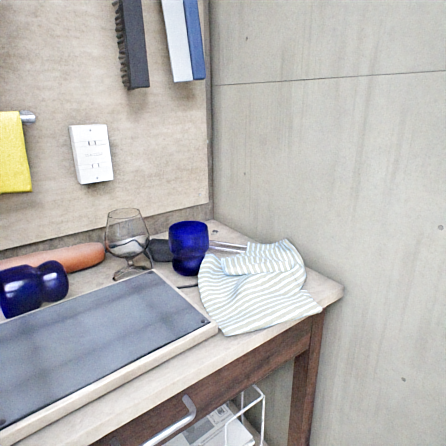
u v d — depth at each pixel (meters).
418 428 0.570
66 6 0.612
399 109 0.482
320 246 0.664
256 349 0.564
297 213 0.697
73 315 0.513
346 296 0.637
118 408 0.387
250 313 0.526
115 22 0.652
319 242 0.664
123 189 0.780
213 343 0.487
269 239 0.793
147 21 0.705
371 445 0.666
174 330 0.478
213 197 0.964
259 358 0.577
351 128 0.551
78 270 0.681
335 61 0.549
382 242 0.550
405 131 0.481
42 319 0.505
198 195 0.916
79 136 0.657
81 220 0.741
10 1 0.562
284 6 0.610
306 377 0.707
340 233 0.616
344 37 0.527
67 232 0.730
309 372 0.706
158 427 0.472
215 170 0.924
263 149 0.741
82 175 0.681
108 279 0.663
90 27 0.645
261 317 0.514
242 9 0.701
